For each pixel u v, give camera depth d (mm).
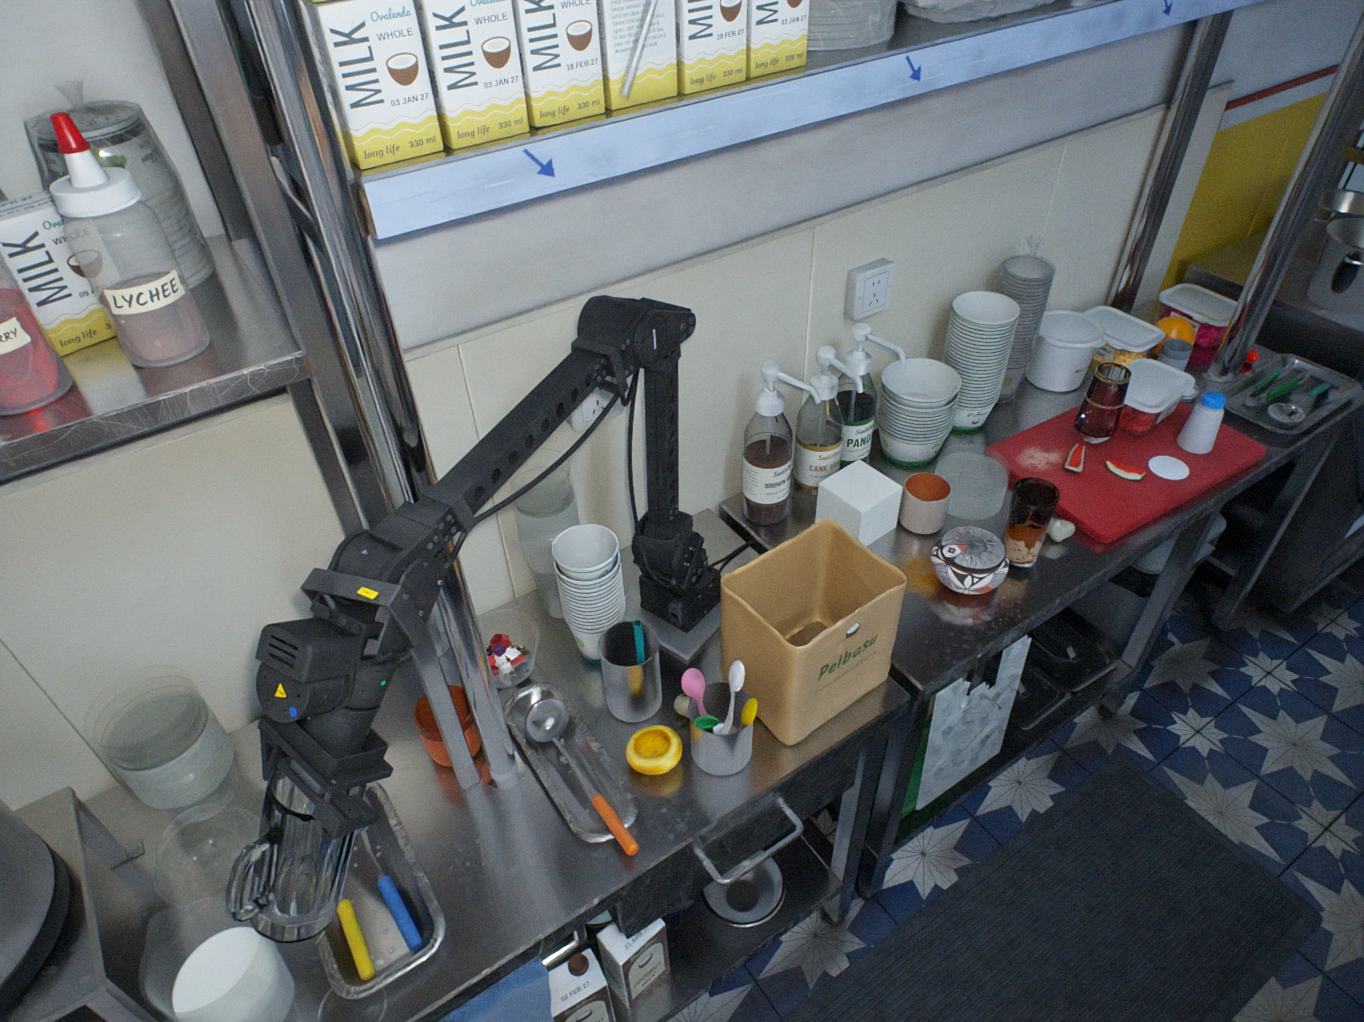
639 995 1475
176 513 1046
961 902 1790
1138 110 1706
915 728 1396
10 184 798
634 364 974
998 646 1360
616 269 1221
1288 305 1952
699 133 803
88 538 1004
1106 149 1703
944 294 1664
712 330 1377
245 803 1171
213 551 1100
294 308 703
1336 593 2394
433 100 683
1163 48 1645
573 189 1117
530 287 1159
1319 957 1695
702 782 1176
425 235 1041
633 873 1085
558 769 1196
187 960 943
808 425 1646
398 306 1070
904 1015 1636
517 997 1103
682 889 1194
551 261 1156
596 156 757
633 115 761
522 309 1171
